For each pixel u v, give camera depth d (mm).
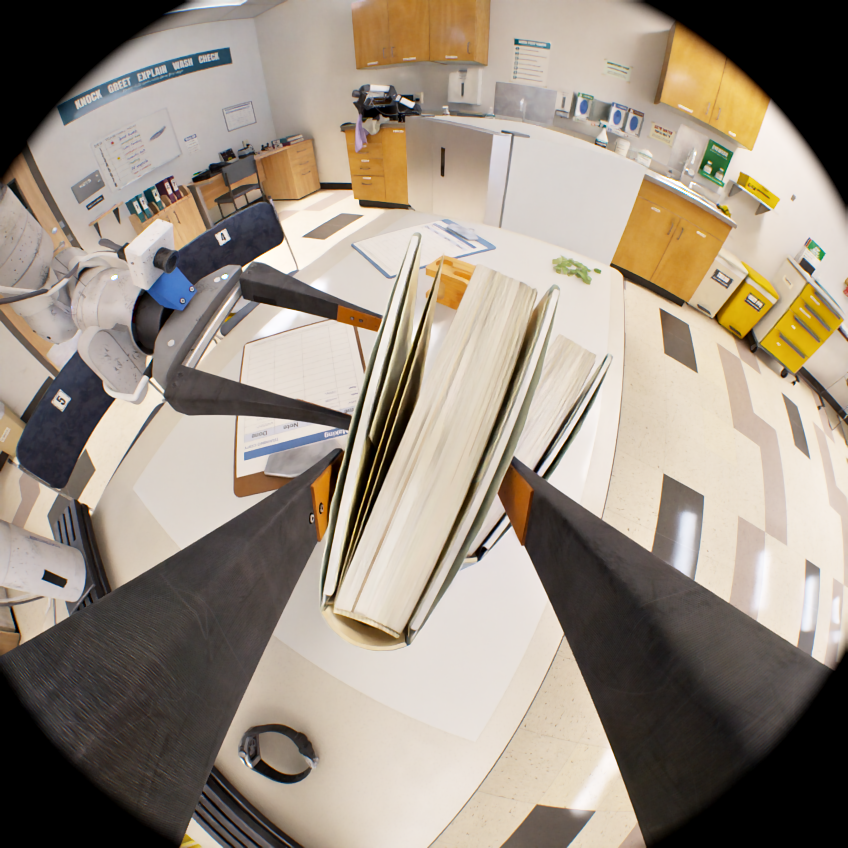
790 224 827
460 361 113
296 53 1466
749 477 1069
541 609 299
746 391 1380
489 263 644
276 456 393
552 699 724
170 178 1685
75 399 553
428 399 109
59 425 509
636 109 1066
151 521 350
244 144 2264
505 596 310
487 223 845
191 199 2013
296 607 305
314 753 207
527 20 794
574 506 69
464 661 274
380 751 217
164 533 343
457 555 103
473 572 326
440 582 93
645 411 1302
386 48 1208
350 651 281
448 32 977
